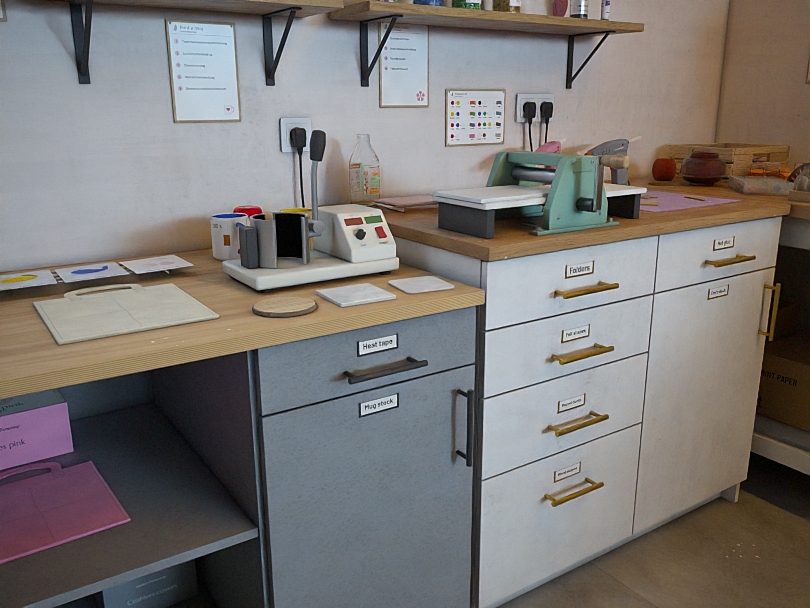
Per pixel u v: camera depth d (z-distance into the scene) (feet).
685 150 8.126
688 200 6.306
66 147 5.019
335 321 3.840
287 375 3.804
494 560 5.063
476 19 5.956
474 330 4.475
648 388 5.631
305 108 5.941
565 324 4.930
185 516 4.108
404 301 4.142
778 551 6.184
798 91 8.143
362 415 4.130
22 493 4.322
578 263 4.867
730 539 6.357
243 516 4.106
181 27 5.252
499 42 6.891
